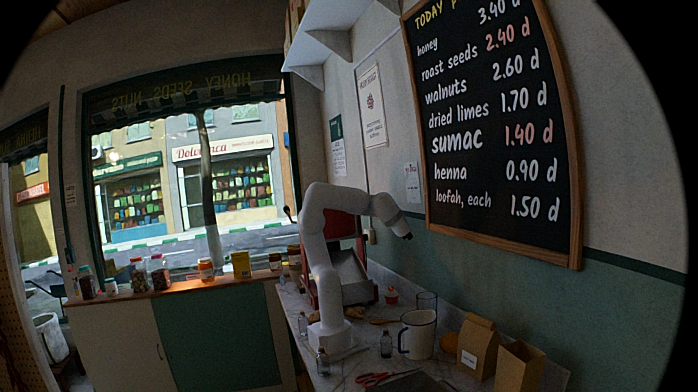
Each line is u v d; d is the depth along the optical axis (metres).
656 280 0.364
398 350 0.994
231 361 2.072
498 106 0.756
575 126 0.521
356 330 1.295
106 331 1.818
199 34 2.199
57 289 2.993
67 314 1.718
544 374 0.692
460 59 0.849
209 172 5.532
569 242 0.605
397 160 1.453
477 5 0.681
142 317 1.877
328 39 1.673
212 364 2.043
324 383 0.953
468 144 0.929
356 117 1.843
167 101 3.786
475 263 1.015
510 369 0.661
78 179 2.171
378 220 1.785
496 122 0.782
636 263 0.420
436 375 0.910
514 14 0.568
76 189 2.146
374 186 1.765
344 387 0.921
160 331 1.921
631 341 0.424
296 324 1.409
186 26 2.150
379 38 1.348
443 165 1.088
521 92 0.656
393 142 1.457
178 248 9.006
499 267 0.896
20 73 1.679
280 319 2.108
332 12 1.415
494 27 0.658
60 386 2.012
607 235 0.499
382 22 1.276
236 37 2.287
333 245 1.596
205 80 2.608
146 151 11.917
